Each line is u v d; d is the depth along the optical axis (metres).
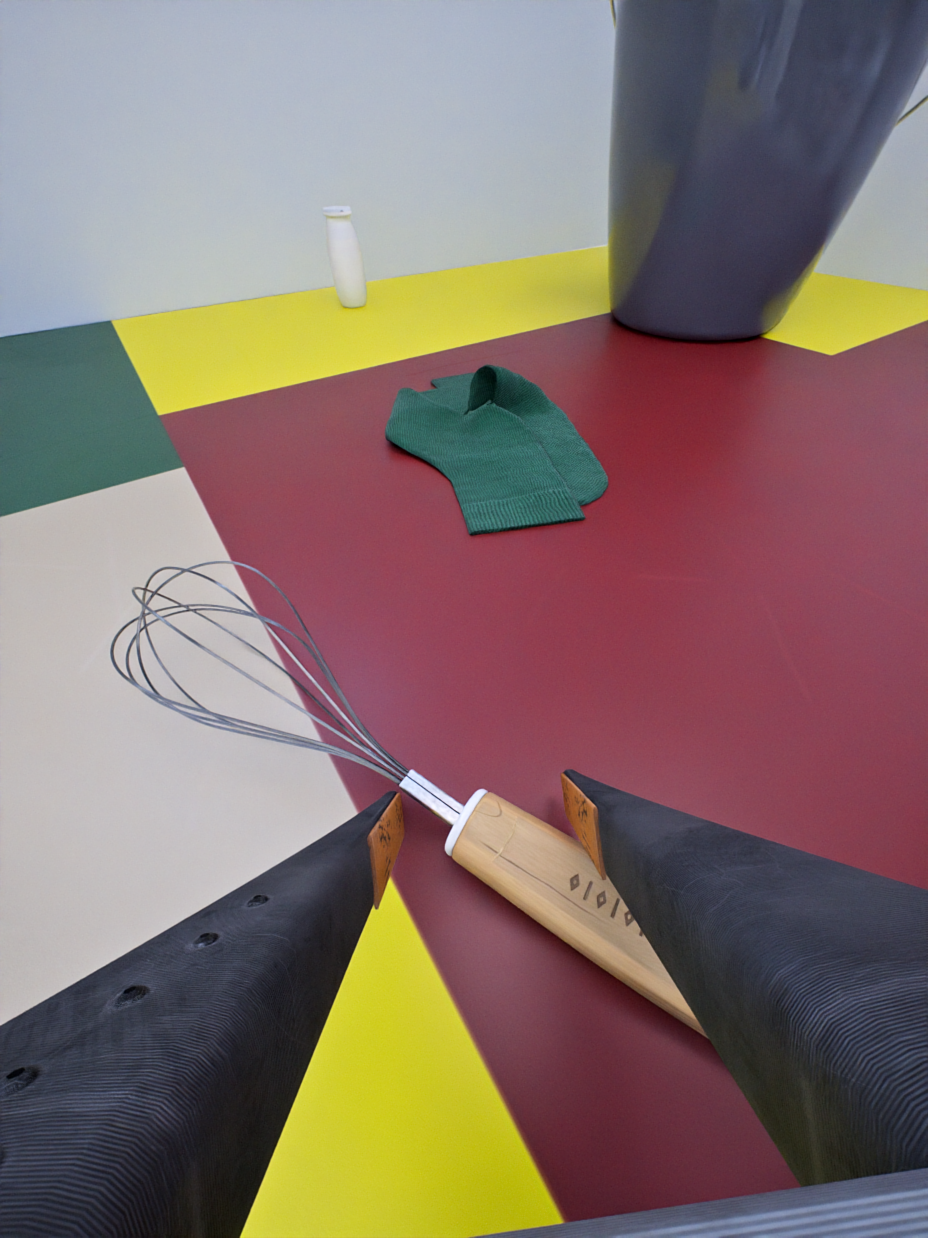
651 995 0.118
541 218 0.860
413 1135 0.112
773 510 0.291
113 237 0.578
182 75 0.533
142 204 0.575
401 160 0.693
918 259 0.661
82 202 0.548
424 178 0.722
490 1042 0.123
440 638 0.221
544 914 0.127
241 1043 0.051
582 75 0.758
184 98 0.544
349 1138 0.111
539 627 0.225
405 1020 0.126
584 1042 0.123
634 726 0.187
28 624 0.232
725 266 0.451
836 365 0.465
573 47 0.728
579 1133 0.111
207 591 0.247
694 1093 0.116
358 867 0.101
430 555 0.265
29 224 0.536
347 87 0.614
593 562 0.259
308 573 0.256
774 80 0.354
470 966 0.134
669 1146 0.110
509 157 0.770
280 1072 0.058
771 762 0.176
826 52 0.340
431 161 0.714
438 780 0.173
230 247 0.645
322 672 0.208
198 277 0.645
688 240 0.445
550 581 0.248
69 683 0.206
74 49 0.484
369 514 0.295
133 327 0.597
